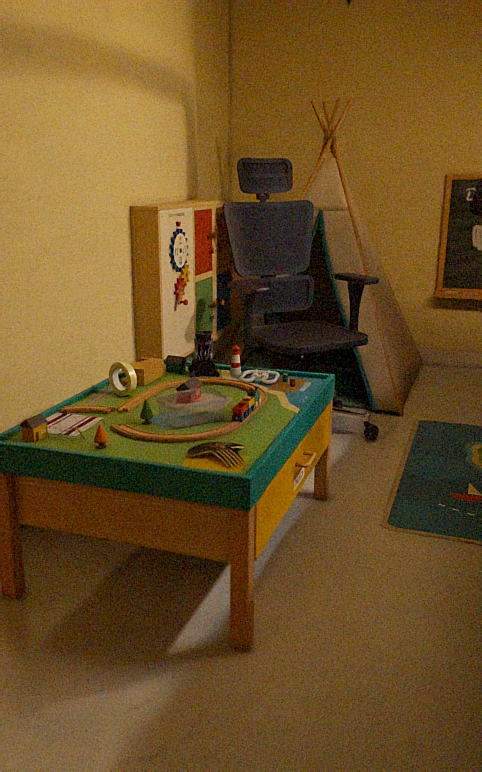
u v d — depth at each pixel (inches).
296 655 72.27
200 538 72.66
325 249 151.99
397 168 173.45
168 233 114.08
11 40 86.12
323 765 59.00
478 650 73.13
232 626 72.56
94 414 87.58
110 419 85.76
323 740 61.56
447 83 165.12
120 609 79.91
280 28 174.40
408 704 65.72
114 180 106.53
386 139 172.62
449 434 132.97
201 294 129.64
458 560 90.01
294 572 87.16
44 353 97.82
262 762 59.29
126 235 111.19
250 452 75.36
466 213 170.37
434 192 172.01
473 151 166.89
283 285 138.54
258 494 70.47
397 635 75.42
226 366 107.51
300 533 96.57
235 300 196.47
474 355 178.34
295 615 78.74
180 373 105.76
